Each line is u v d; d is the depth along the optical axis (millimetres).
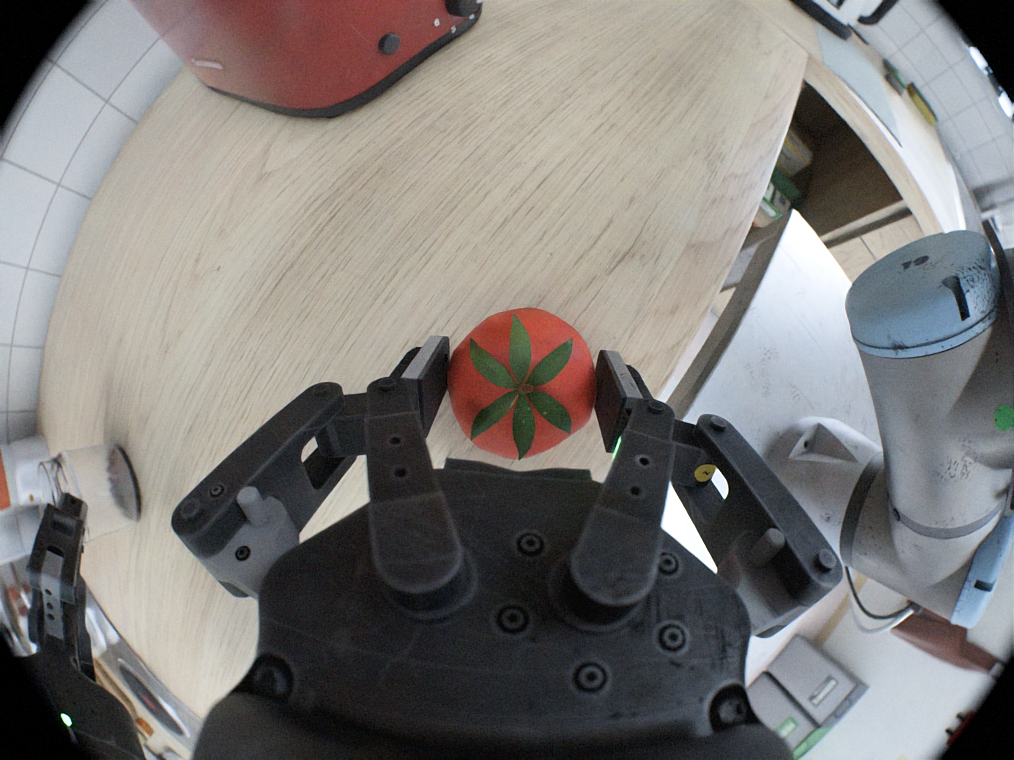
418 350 122
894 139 167
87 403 144
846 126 423
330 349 151
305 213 151
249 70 96
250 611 149
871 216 315
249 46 76
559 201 154
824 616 1107
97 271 144
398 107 152
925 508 66
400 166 152
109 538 143
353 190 152
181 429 148
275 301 151
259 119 149
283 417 72
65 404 141
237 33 64
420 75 153
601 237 155
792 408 220
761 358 220
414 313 153
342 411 85
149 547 146
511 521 55
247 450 60
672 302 156
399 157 152
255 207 150
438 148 153
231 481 52
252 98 131
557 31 155
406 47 126
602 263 155
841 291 223
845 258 419
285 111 138
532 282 154
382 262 152
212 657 147
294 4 61
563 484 64
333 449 87
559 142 155
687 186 156
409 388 89
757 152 158
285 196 151
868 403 224
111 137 120
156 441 147
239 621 148
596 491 63
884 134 167
